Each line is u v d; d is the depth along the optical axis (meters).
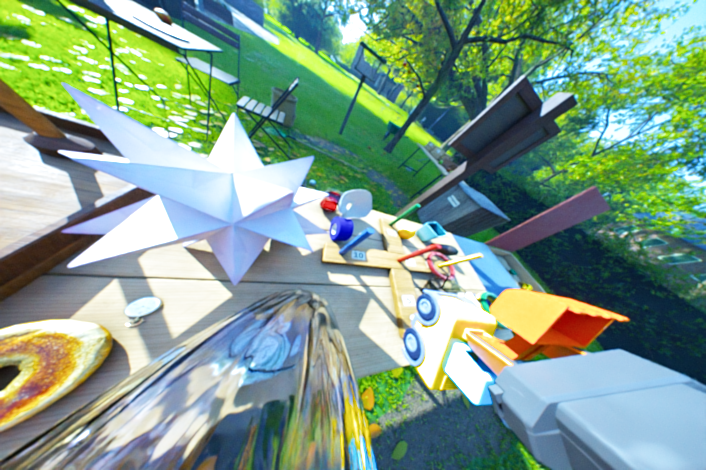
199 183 0.141
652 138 9.168
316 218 0.447
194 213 0.166
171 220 0.153
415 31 6.418
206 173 0.147
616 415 0.075
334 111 4.624
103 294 0.192
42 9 1.503
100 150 0.283
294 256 0.340
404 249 0.547
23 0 1.462
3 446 0.123
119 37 1.821
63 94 1.039
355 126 4.633
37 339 0.143
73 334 0.152
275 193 0.150
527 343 0.134
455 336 0.178
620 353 0.106
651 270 2.356
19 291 0.168
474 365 0.154
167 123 1.321
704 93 9.752
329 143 2.759
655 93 13.193
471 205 1.730
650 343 2.143
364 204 0.507
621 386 0.086
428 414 0.832
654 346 2.124
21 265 0.164
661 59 9.825
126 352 0.174
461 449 0.800
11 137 0.237
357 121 5.226
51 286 0.179
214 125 1.596
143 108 1.268
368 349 0.288
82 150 0.254
